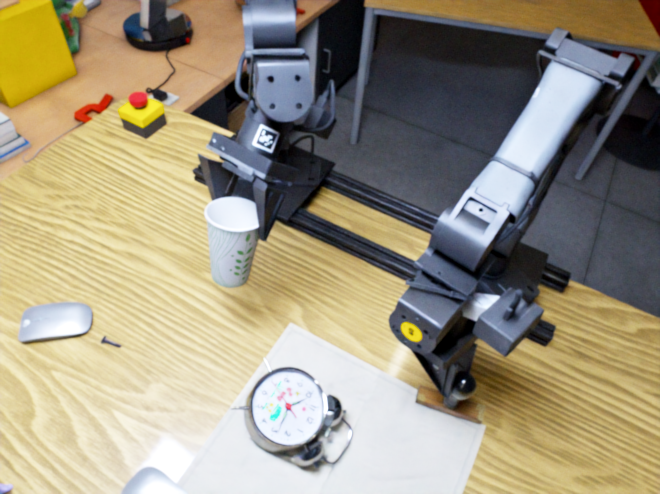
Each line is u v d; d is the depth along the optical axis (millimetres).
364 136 2537
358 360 779
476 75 2988
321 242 927
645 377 795
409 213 949
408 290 534
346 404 733
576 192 2384
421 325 522
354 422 717
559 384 778
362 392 746
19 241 879
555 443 717
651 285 2051
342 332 810
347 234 905
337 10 2273
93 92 1635
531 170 504
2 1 1456
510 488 674
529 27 1904
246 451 680
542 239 2172
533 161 504
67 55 1627
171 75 1723
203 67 1771
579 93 499
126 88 1661
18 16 1433
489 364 792
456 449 702
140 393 721
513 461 697
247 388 738
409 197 2278
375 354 789
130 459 663
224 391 733
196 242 906
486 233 502
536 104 513
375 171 2374
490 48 3213
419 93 2820
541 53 512
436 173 2396
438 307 523
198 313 813
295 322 816
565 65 506
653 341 840
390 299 857
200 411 711
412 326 532
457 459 693
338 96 2744
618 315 869
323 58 2360
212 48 1857
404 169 2398
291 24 560
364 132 2557
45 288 822
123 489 630
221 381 742
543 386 774
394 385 757
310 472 669
